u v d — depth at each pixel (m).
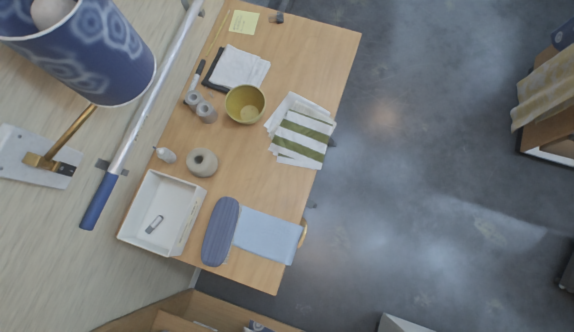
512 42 1.801
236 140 0.783
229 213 0.684
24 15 0.377
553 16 1.838
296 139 0.761
